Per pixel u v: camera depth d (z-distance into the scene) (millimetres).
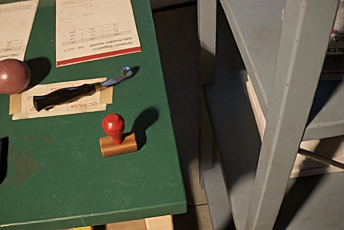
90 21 792
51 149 606
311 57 372
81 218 536
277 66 415
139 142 606
